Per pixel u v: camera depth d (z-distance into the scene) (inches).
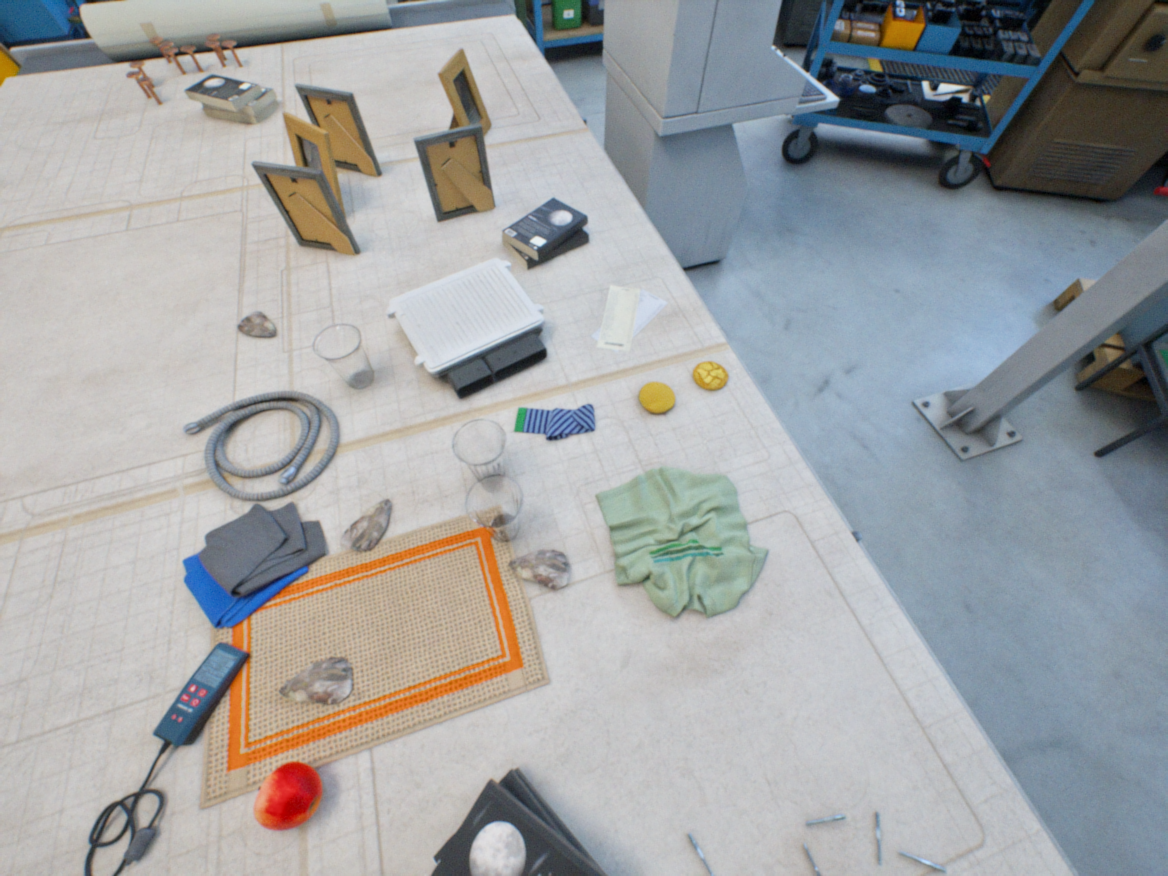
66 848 25.53
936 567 65.41
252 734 28.14
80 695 29.23
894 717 28.93
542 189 56.73
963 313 90.52
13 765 27.39
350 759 27.65
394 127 63.76
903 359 84.55
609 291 47.72
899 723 28.77
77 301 46.61
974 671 58.78
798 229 103.26
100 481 36.67
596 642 30.99
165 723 27.46
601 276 48.98
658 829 26.11
